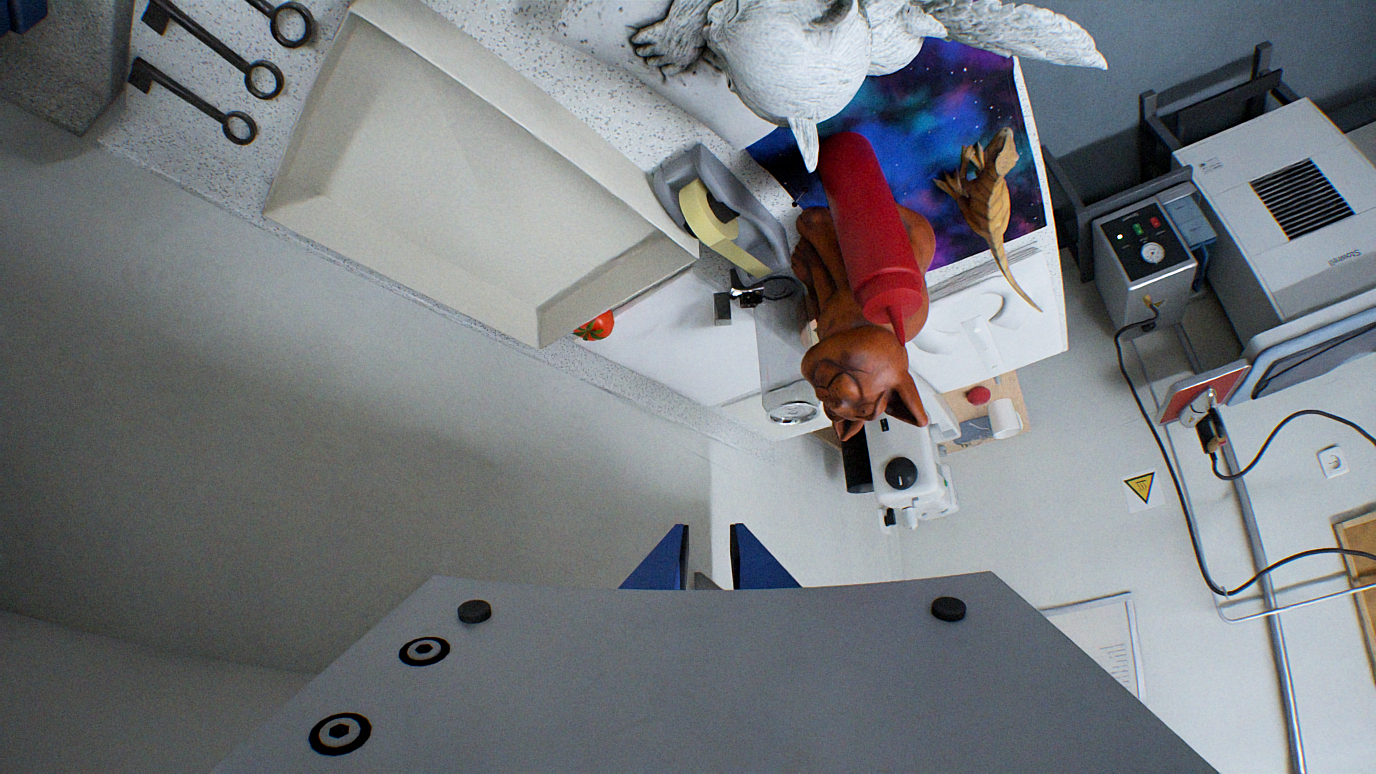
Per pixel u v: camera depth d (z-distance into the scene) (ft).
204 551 1.045
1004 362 2.387
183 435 1.088
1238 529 2.964
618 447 2.466
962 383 2.610
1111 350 4.423
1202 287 3.535
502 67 1.129
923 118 1.260
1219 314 3.600
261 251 1.405
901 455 3.341
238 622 1.051
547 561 1.942
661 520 2.530
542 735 0.171
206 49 0.950
